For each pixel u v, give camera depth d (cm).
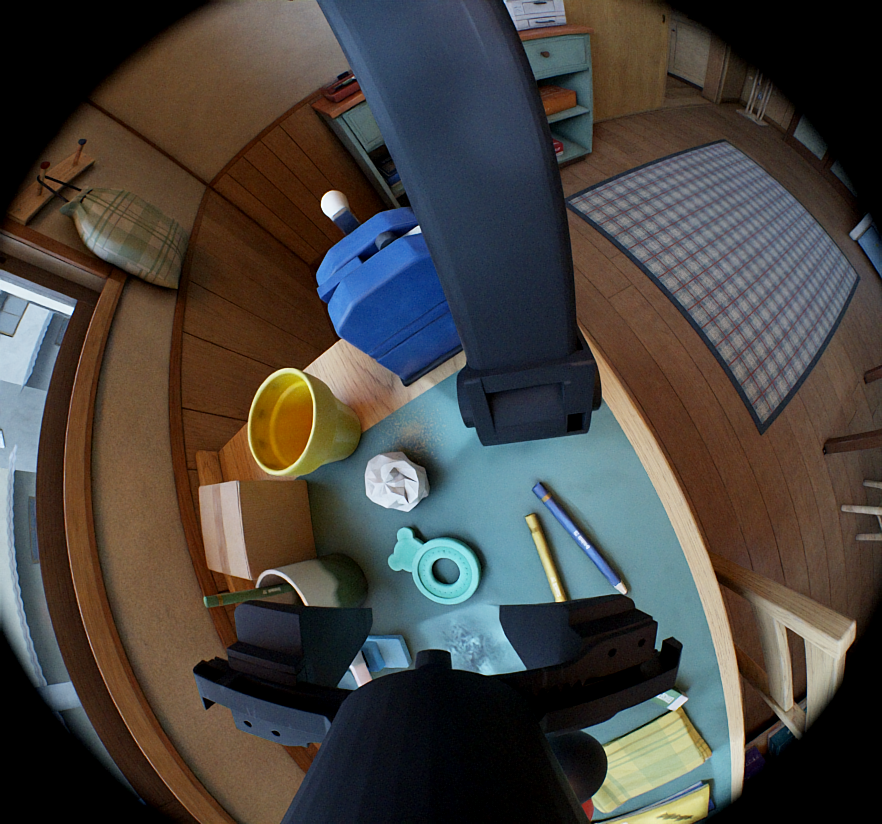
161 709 11.9
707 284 78.2
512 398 13.9
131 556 21.0
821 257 46.0
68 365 20.8
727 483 68.9
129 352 31.7
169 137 43.0
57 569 11.2
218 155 64.1
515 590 23.9
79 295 23.2
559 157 100.6
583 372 11.3
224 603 18.0
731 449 70.0
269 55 35.8
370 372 32.9
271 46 32.3
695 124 77.9
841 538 35.5
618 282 93.0
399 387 31.3
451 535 26.9
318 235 129.8
